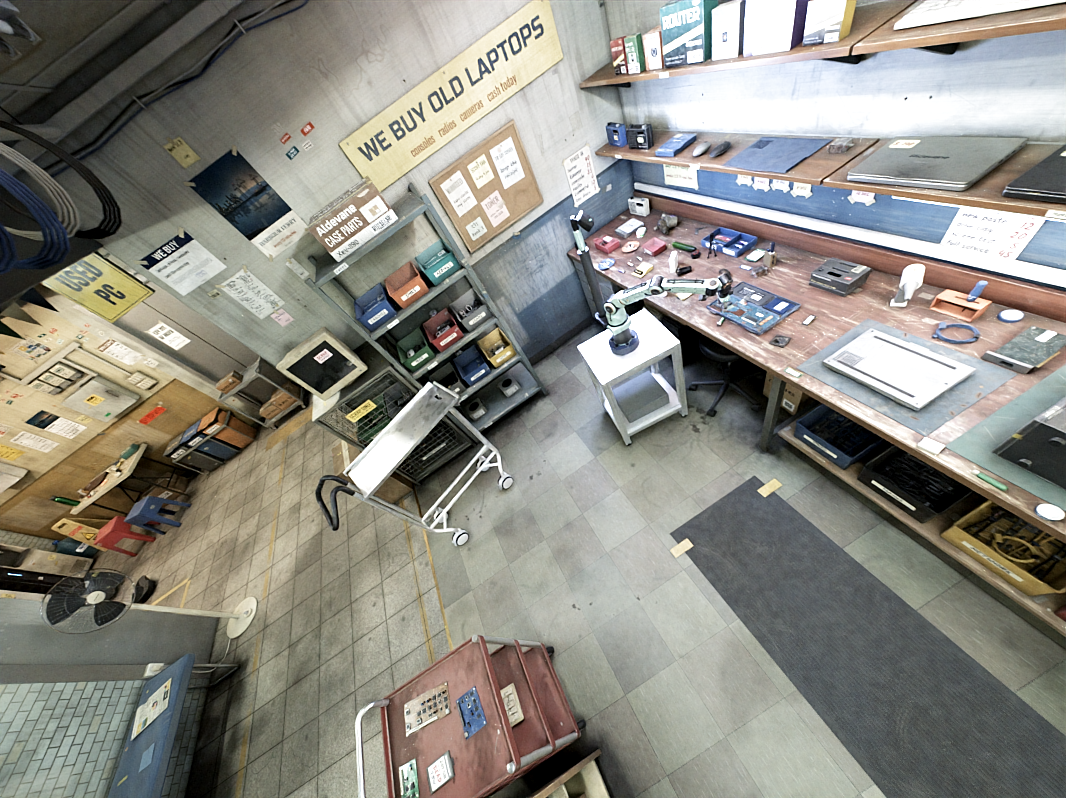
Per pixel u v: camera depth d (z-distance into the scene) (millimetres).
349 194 1729
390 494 2915
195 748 2457
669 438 2278
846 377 1300
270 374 4750
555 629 1921
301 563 3072
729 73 1547
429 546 2595
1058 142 939
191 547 3988
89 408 3999
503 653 1531
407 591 2455
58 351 3667
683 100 1821
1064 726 1131
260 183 1753
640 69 1650
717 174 1917
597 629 1837
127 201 1608
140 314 3797
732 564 1748
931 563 1463
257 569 3277
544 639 1916
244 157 1676
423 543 2634
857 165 1174
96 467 4516
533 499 2448
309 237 1972
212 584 3436
